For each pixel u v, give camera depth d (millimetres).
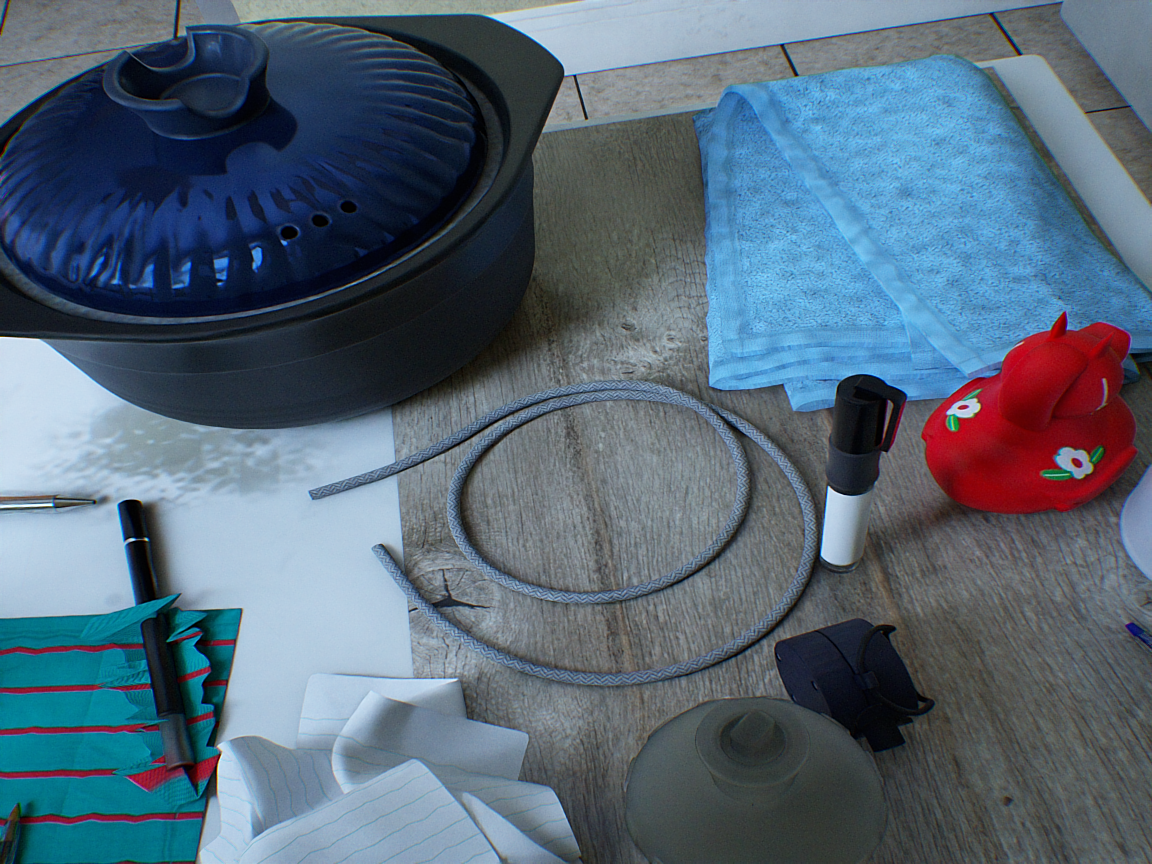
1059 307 525
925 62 630
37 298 500
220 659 496
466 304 518
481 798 413
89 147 499
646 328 587
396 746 437
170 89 508
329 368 502
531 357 583
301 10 1781
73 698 492
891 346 542
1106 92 1756
